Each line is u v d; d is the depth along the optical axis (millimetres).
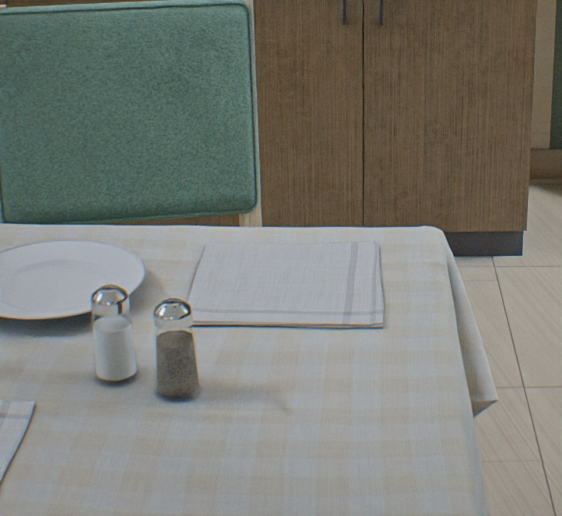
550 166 3634
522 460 2133
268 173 2892
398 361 1029
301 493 830
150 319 1095
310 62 2819
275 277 1189
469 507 817
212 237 1294
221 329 1080
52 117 1738
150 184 1797
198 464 862
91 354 1023
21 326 1070
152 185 1798
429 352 1044
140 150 1783
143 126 1779
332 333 1078
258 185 1850
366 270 1210
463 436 909
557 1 3501
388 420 932
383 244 1286
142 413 930
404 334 1079
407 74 2838
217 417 929
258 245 1263
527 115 2882
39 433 892
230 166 1823
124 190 1786
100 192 1775
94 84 1747
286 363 1021
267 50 2805
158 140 1789
